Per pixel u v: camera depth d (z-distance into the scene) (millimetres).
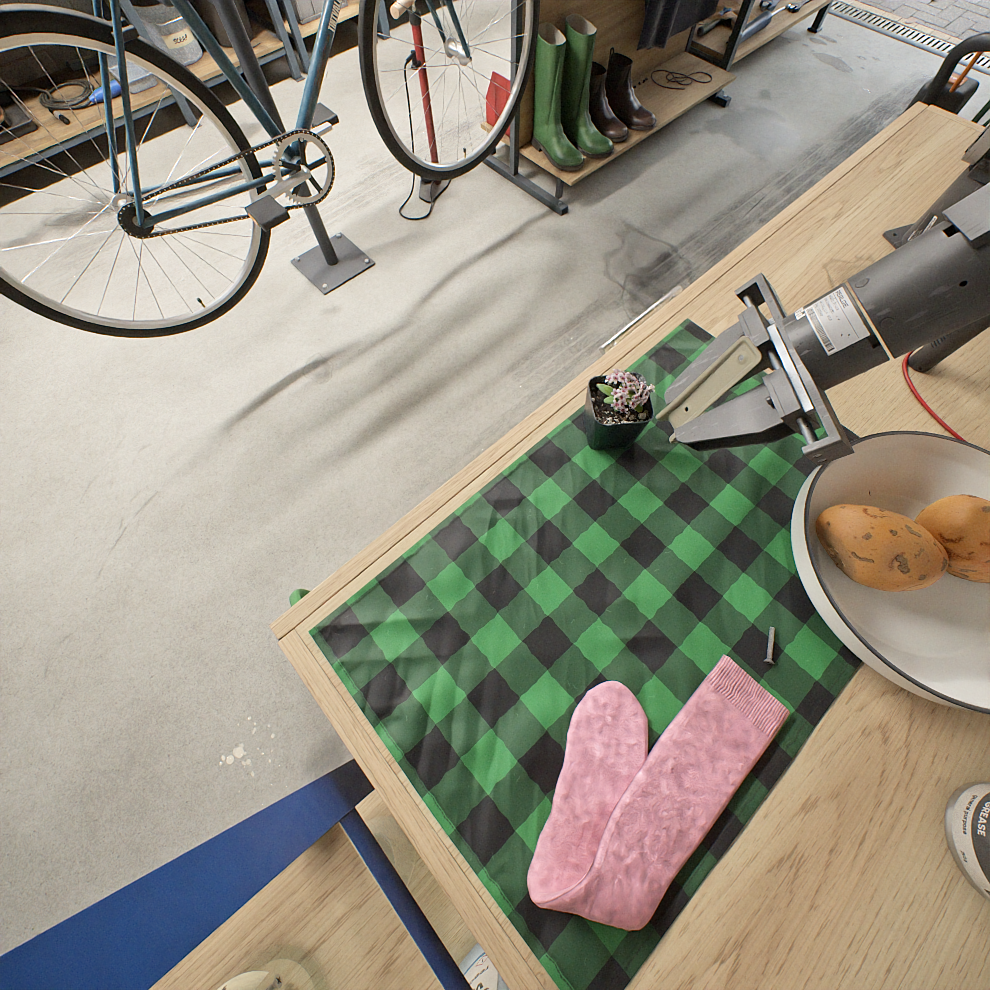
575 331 1666
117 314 1738
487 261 1820
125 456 1485
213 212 1969
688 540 411
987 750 341
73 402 1575
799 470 436
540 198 1944
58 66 2173
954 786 333
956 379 477
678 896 309
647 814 318
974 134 646
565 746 346
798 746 343
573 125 1841
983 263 218
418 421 1520
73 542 1367
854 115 2176
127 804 1095
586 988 291
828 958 296
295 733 1150
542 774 339
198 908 187
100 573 1327
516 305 1722
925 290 233
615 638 377
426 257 1835
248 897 212
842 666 365
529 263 1811
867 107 2201
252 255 1307
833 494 406
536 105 1763
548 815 329
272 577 1314
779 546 406
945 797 330
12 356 1663
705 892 310
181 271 1826
